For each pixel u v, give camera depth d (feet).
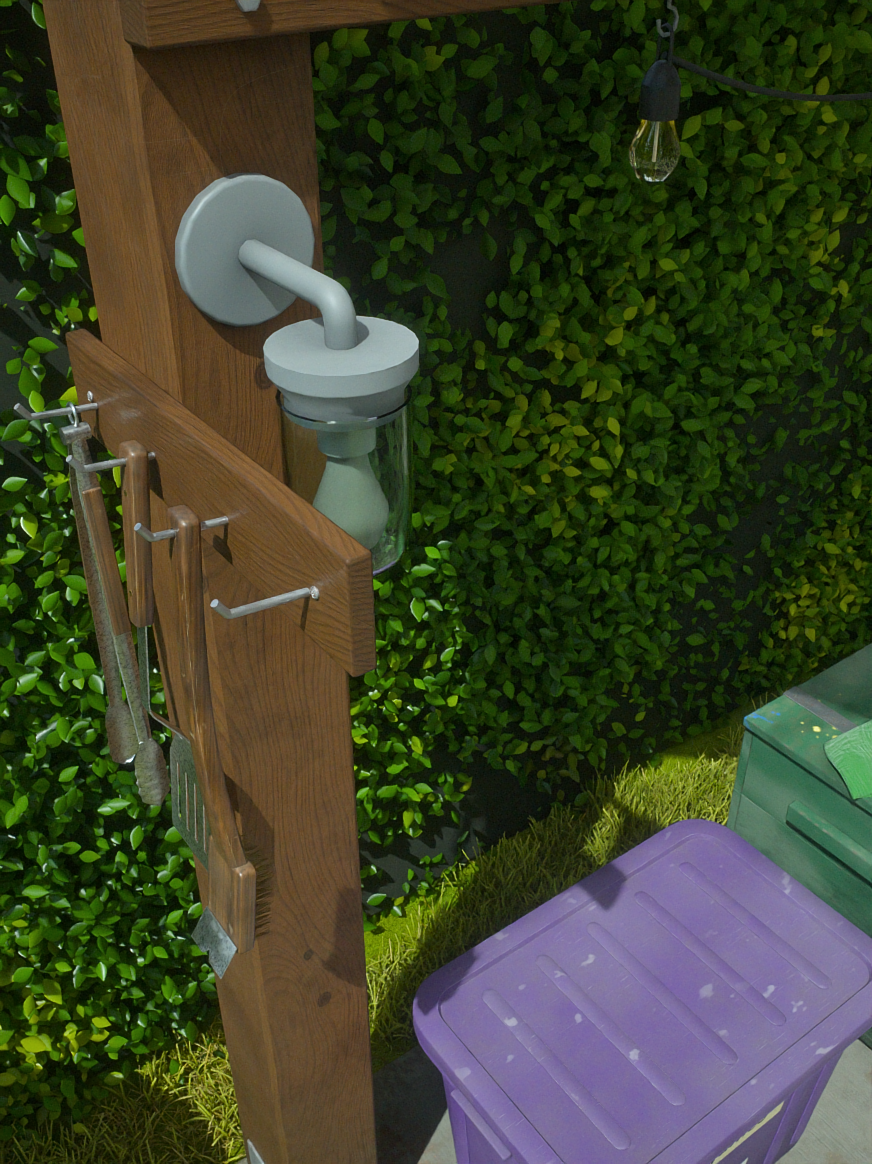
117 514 4.712
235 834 3.053
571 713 7.032
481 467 5.628
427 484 5.543
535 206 5.198
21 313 4.101
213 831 3.096
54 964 5.336
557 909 5.523
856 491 8.032
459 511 5.694
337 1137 4.919
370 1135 5.083
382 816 6.625
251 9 2.363
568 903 5.553
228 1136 5.934
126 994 5.777
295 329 2.598
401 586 5.776
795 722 6.066
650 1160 4.514
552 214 5.251
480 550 5.916
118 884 5.427
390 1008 6.509
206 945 3.301
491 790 7.244
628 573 6.785
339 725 3.734
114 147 2.597
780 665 8.656
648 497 6.629
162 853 5.380
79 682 4.737
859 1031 5.020
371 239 4.845
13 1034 5.611
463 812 7.169
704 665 8.131
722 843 5.871
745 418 7.064
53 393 4.310
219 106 2.561
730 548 7.637
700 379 6.221
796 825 6.006
